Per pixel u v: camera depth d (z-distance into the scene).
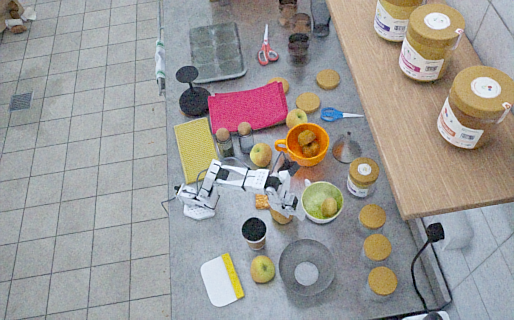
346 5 0.826
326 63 1.529
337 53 1.551
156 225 2.188
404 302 1.073
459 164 0.621
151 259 2.092
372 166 1.176
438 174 0.615
